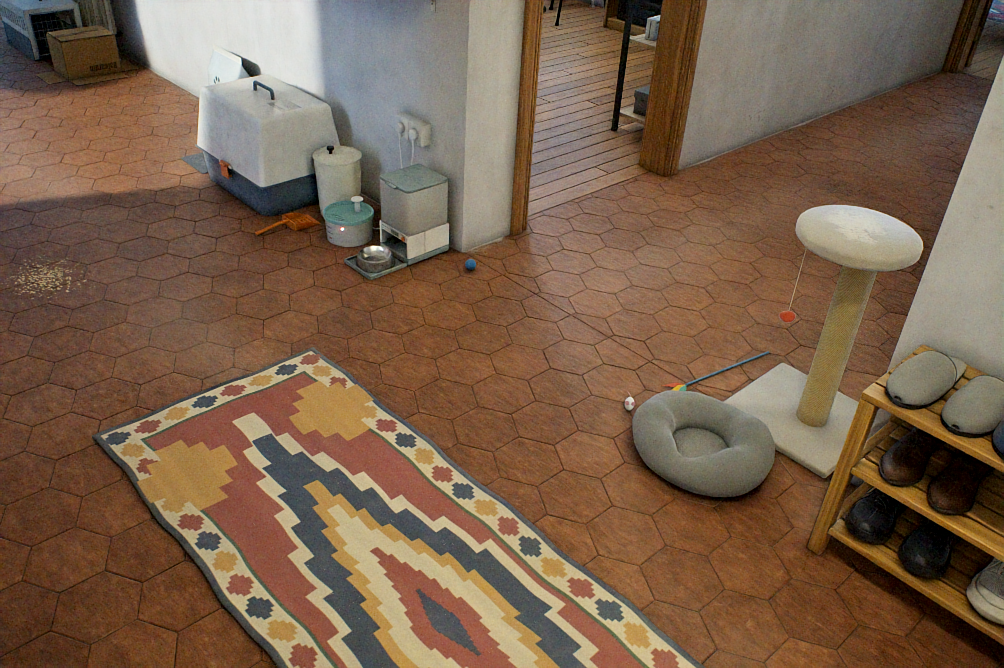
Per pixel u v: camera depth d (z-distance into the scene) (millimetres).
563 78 5292
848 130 4793
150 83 4829
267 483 2262
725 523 2241
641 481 2354
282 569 2029
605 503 2277
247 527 2132
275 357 2737
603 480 2349
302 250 3325
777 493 2343
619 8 6257
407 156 3422
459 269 3266
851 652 1928
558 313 3044
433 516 2197
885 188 4138
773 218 3790
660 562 2119
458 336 2891
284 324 2895
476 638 1900
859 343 2990
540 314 3033
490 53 3018
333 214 3372
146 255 3228
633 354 2858
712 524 2235
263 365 2699
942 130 4882
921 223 3831
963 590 1964
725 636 1947
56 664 1796
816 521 2129
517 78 3162
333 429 2455
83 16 5170
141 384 2589
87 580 1979
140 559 2038
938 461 2031
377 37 3296
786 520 2260
